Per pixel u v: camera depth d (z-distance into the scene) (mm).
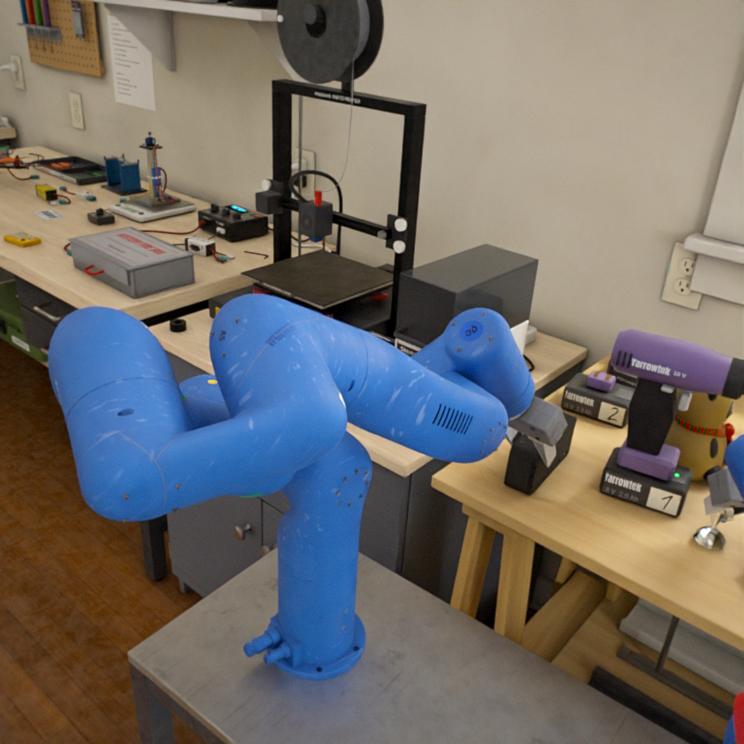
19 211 2033
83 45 2359
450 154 1631
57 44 2453
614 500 1024
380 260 1865
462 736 840
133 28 2011
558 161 1474
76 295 1562
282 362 551
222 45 1983
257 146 2022
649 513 1003
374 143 1758
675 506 986
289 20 1343
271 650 919
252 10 1535
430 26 1561
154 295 1568
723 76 1237
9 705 1553
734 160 1251
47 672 1631
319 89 1427
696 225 1342
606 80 1362
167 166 2315
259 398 539
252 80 1953
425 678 907
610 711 881
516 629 1147
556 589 1630
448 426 697
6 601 1803
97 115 2475
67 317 573
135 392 527
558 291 1567
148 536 1811
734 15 1198
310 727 839
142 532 1826
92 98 2462
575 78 1398
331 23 1284
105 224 1976
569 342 1590
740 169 1249
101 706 1564
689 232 1354
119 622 1766
